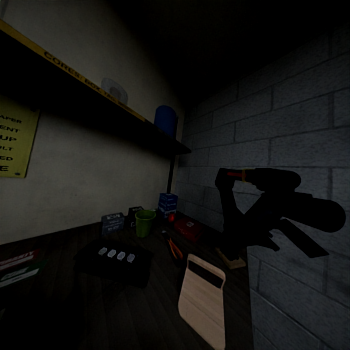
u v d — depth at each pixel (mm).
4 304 165
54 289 196
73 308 174
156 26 571
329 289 324
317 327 329
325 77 394
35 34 298
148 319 174
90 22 398
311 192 384
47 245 298
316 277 346
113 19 463
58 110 351
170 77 834
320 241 352
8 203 284
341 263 316
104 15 434
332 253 332
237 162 609
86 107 354
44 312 163
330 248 335
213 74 797
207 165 772
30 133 305
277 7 451
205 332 161
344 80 360
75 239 341
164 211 607
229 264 310
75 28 366
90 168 442
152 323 170
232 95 691
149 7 505
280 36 526
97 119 435
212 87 834
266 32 533
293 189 210
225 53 652
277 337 389
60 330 148
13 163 285
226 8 476
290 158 441
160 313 184
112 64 477
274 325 400
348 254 309
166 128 576
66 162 378
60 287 201
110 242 354
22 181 301
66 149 376
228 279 271
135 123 431
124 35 510
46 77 244
